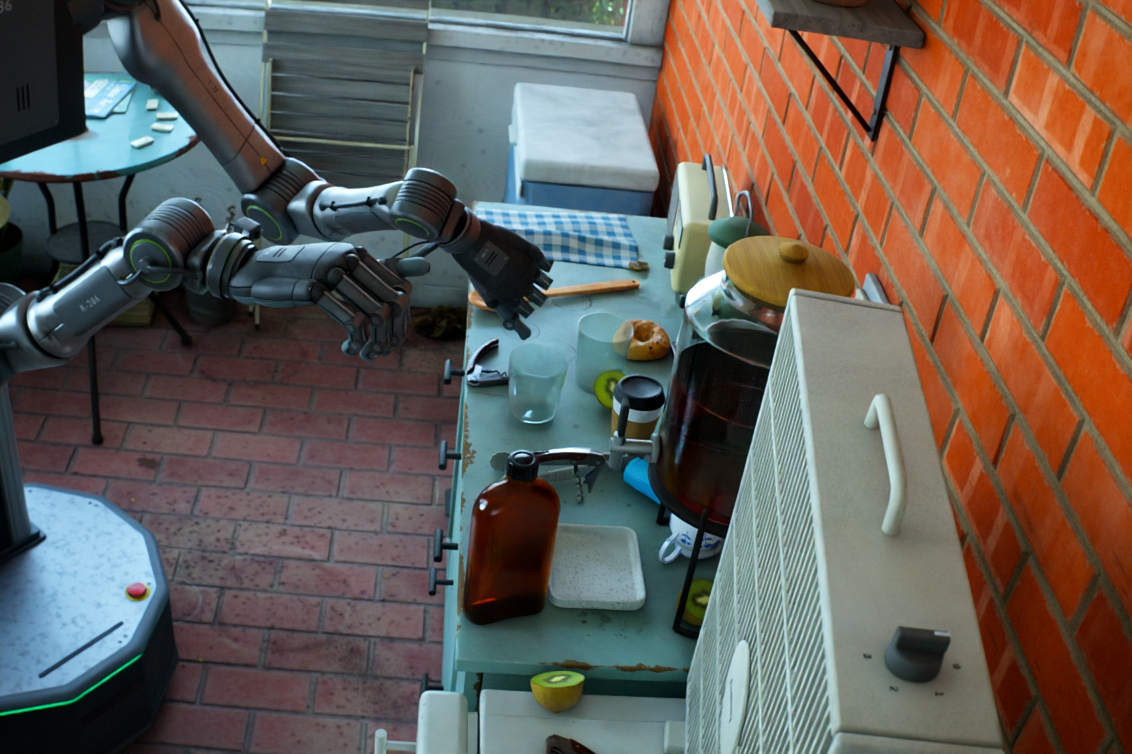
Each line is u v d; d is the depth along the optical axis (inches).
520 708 50.29
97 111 105.21
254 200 71.23
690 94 106.76
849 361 38.03
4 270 123.83
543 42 121.06
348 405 121.66
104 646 78.52
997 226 44.52
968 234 47.45
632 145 108.02
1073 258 38.49
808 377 36.96
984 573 43.39
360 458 115.06
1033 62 42.00
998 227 44.43
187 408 117.72
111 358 122.89
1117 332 35.55
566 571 56.23
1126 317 35.17
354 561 103.45
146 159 99.09
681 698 51.85
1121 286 35.32
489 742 48.57
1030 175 41.94
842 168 63.60
